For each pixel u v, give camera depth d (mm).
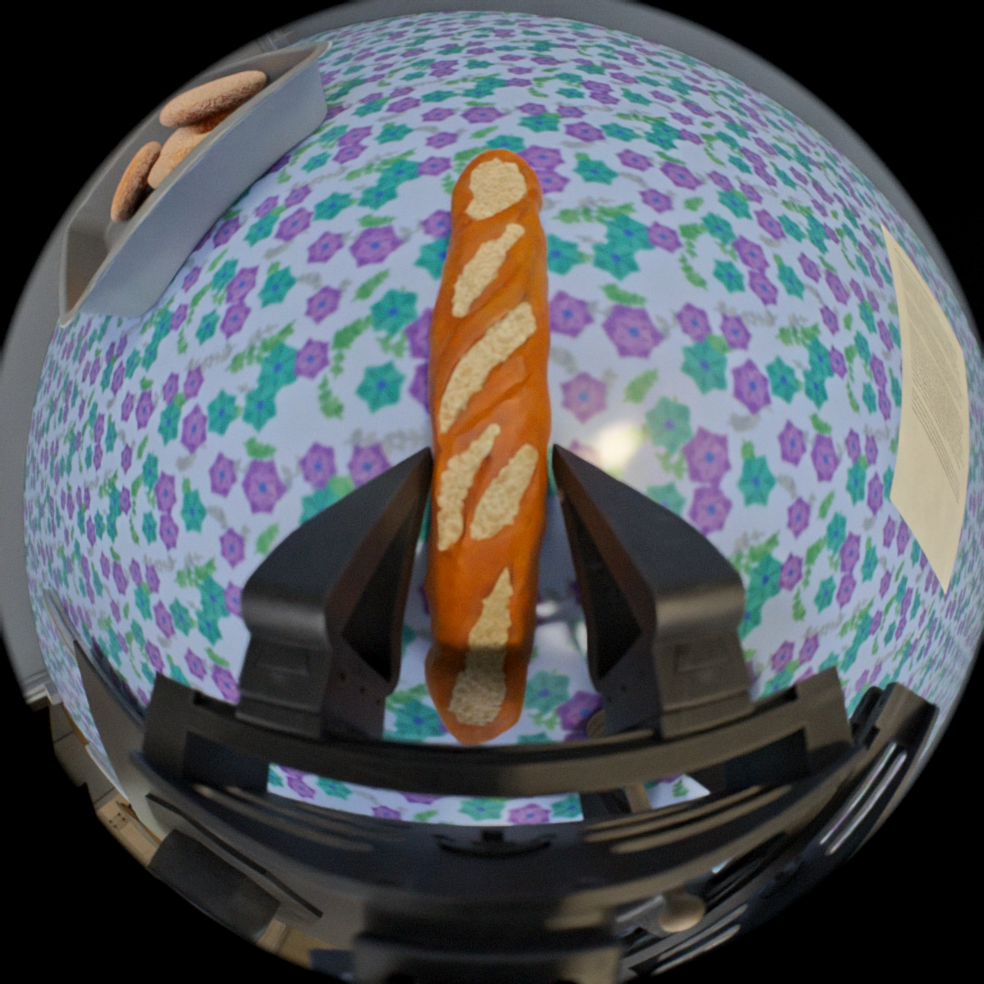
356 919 126
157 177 112
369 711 71
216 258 138
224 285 138
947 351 110
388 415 136
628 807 96
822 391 126
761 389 129
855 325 122
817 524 129
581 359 132
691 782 136
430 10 115
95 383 146
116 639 152
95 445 147
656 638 55
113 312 111
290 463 139
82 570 152
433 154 131
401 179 132
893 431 123
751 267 126
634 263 130
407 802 142
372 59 128
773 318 127
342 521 78
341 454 137
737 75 104
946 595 119
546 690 137
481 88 127
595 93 124
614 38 116
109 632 152
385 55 127
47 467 155
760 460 130
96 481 148
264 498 140
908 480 123
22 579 157
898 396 122
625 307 131
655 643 56
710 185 125
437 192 132
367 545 74
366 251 134
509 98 127
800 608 130
